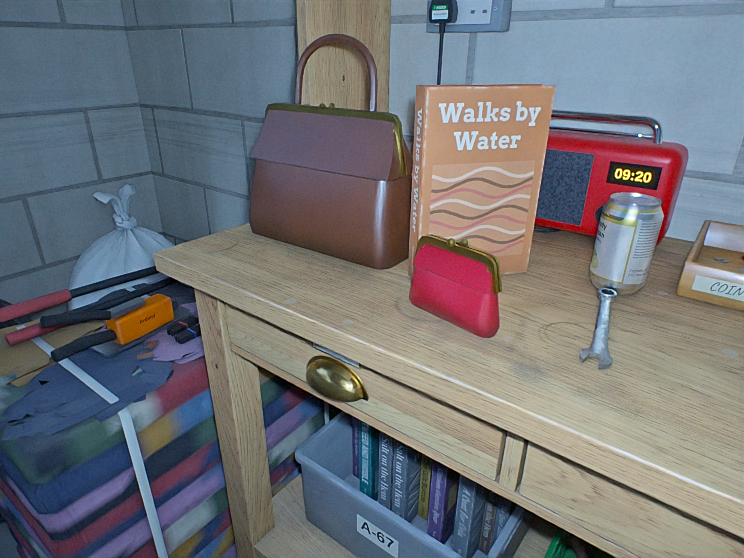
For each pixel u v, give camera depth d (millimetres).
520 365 470
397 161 642
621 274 589
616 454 373
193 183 1596
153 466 861
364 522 874
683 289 600
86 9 1441
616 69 773
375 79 648
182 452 904
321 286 623
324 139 692
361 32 916
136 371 874
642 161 677
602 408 414
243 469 869
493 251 638
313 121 703
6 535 1193
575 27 788
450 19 839
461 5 842
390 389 570
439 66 887
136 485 841
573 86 818
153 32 1456
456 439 532
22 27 1334
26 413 762
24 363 883
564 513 477
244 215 1486
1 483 893
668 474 353
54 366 880
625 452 369
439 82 898
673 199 686
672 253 734
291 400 1123
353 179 658
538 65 841
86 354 909
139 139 1665
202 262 689
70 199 1544
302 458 919
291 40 1149
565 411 410
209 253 720
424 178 572
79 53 1457
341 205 670
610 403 420
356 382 597
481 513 896
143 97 1601
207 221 1620
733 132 711
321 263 689
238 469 873
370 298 594
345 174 669
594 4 762
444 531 931
